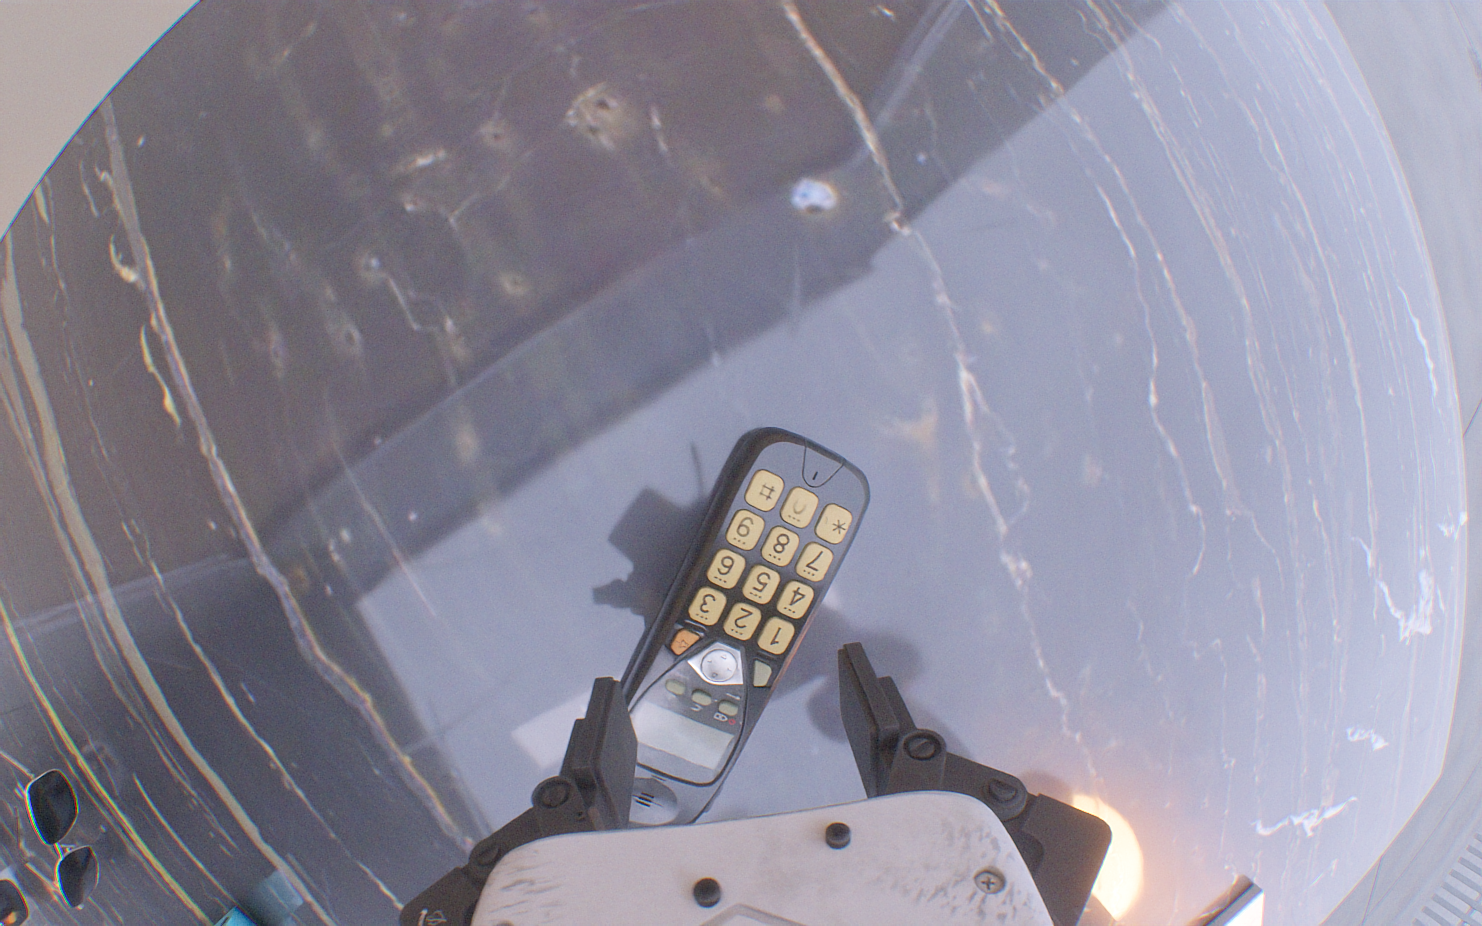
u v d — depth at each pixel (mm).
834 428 215
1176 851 265
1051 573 229
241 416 198
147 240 181
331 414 201
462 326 201
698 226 202
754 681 192
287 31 174
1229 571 238
